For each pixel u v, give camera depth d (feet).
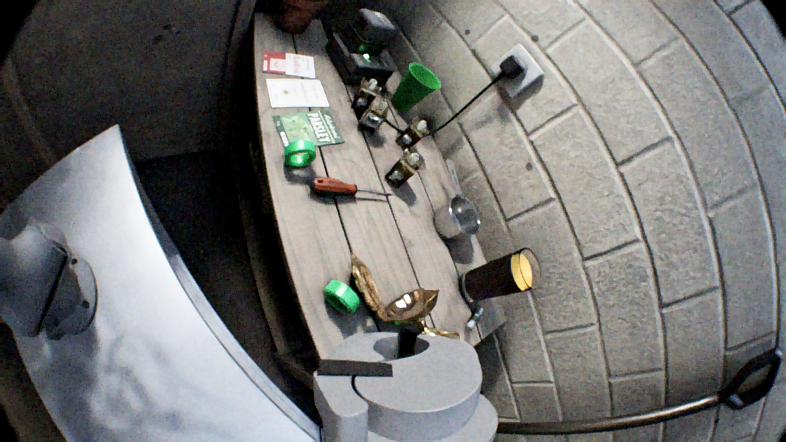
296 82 1.461
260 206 2.717
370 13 1.436
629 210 1.047
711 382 0.574
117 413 0.460
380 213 1.484
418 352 0.505
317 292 1.144
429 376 0.300
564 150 1.285
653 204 0.929
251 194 2.939
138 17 0.950
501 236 1.740
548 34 1.124
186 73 1.921
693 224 0.750
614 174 1.081
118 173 0.759
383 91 1.861
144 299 0.730
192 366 0.765
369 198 1.477
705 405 0.497
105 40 0.855
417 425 0.216
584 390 1.314
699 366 0.673
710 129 0.567
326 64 1.677
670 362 0.844
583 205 1.261
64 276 0.382
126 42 1.071
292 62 1.499
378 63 1.670
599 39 0.901
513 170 1.578
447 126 1.913
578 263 1.333
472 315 1.620
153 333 0.711
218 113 2.768
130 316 0.666
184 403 0.680
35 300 0.218
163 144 2.641
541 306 1.564
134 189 0.806
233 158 3.101
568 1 0.930
